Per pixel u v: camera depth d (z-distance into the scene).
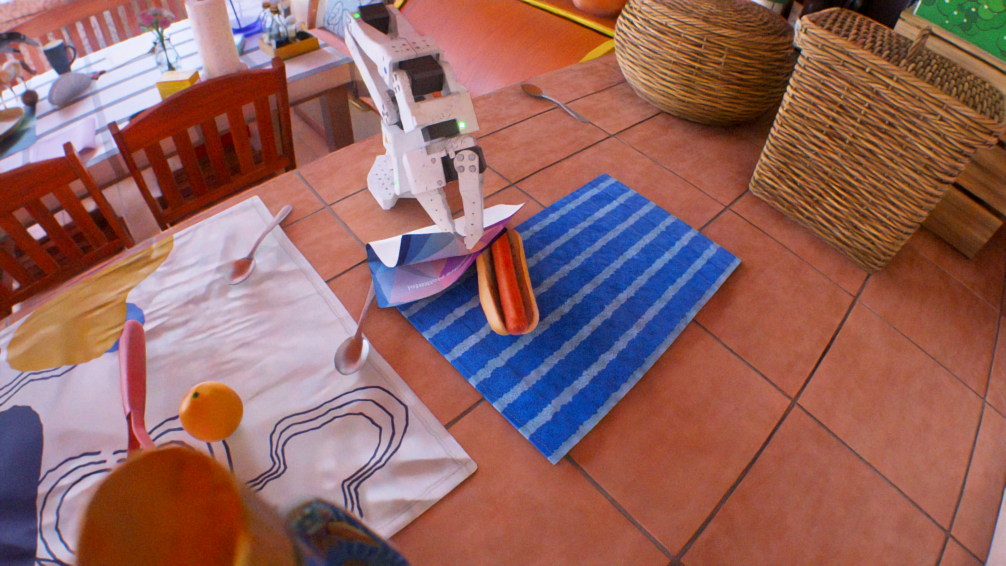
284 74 1.160
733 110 0.688
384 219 0.553
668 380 0.432
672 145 0.697
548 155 0.655
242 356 0.421
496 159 0.641
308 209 0.559
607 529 0.342
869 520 0.340
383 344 0.442
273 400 0.395
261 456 0.361
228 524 0.067
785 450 0.387
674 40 0.651
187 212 1.285
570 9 1.091
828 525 0.340
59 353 0.401
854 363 0.451
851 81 0.453
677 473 0.373
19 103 1.241
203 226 0.531
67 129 1.116
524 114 0.725
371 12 0.467
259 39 1.397
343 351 0.427
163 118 0.999
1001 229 0.650
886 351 0.463
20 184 0.825
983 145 0.367
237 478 0.074
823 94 0.485
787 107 0.529
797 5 0.971
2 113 1.159
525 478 0.368
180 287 0.468
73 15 1.698
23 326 0.417
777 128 0.557
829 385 0.432
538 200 0.589
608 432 0.396
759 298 0.505
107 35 1.849
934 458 0.376
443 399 0.410
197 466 0.072
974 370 0.447
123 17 2.127
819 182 0.542
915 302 0.516
